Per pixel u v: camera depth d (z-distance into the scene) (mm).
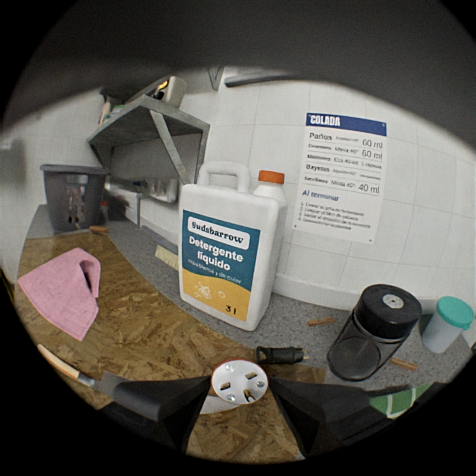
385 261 309
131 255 427
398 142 292
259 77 412
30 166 287
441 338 101
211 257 269
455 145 204
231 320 264
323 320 286
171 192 544
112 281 273
